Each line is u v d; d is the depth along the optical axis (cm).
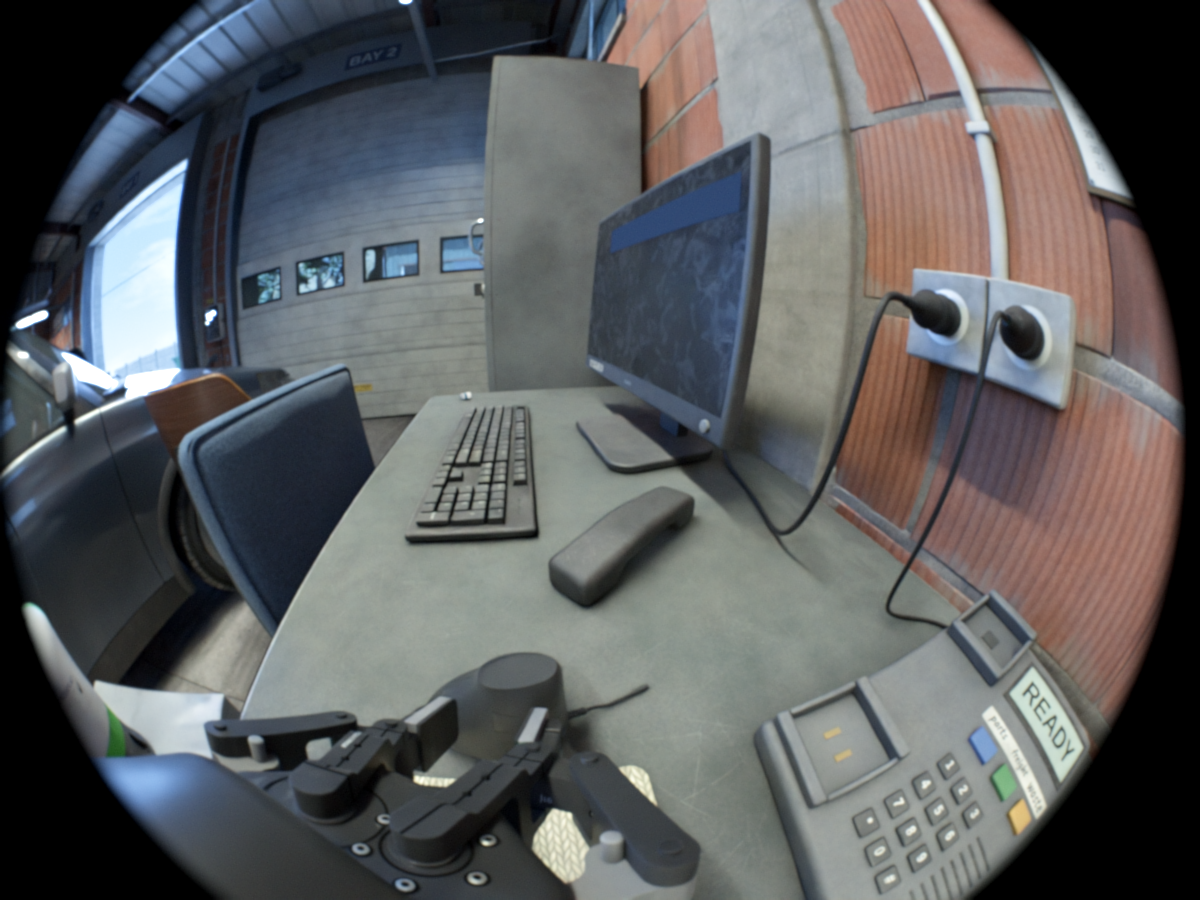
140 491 50.2
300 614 22.3
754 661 21.2
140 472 50.6
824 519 37.6
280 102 175.6
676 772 14.3
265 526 30.8
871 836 6.0
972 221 17.0
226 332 265.3
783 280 45.8
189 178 152.7
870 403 35.9
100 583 26.4
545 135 79.0
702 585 29.2
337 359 292.6
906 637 19.8
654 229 45.4
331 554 30.4
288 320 267.8
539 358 103.1
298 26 97.8
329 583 26.5
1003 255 14.1
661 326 45.5
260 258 237.4
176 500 68.7
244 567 26.7
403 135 239.7
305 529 39.2
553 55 239.4
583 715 18.2
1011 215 12.1
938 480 26.7
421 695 18.3
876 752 10.3
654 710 18.4
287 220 235.6
